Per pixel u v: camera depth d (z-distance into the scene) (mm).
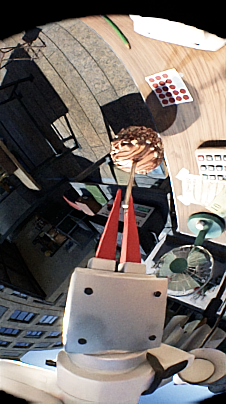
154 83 142
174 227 853
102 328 70
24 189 6175
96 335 66
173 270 300
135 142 177
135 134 181
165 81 129
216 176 220
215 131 167
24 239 5122
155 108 195
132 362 50
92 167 1180
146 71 123
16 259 3795
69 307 74
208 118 154
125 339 68
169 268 315
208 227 353
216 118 144
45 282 3159
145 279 100
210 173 225
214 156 188
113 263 118
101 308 79
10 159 1018
